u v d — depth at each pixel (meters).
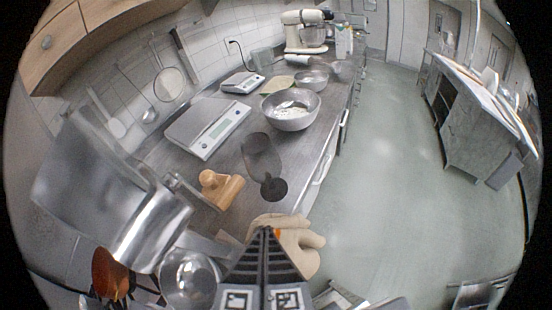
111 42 0.254
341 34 0.684
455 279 0.325
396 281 0.601
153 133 0.563
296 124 0.393
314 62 0.734
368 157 1.297
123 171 0.071
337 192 1.163
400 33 1.972
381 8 1.838
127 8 0.146
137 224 0.089
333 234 0.965
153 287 0.281
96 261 0.221
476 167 0.596
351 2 2.060
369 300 0.586
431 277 0.480
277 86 0.647
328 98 0.542
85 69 0.210
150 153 0.565
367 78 2.274
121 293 0.189
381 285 0.627
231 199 0.226
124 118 0.442
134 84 0.432
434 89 1.237
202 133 0.475
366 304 0.239
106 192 0.061
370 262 0.762
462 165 0.735
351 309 0.249
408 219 0.850
